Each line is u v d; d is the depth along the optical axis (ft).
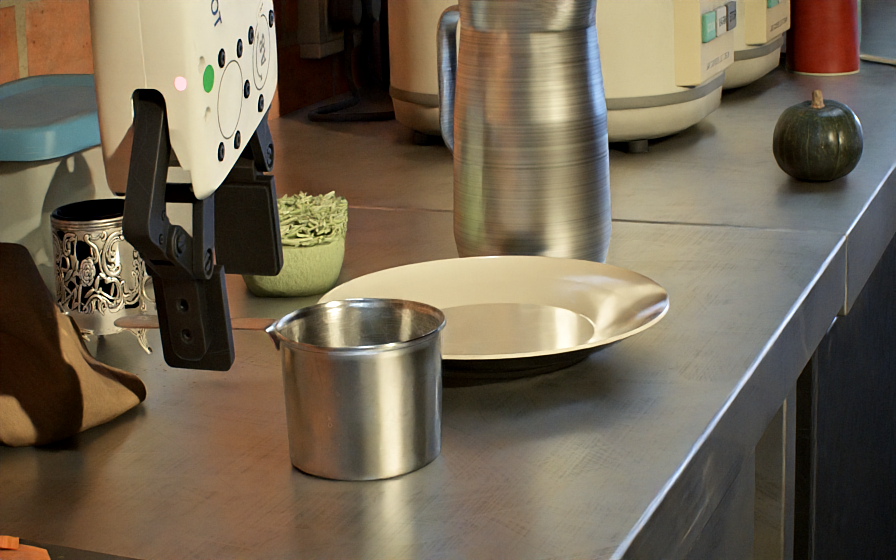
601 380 3.001
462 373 3.033
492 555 2.314
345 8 5.895
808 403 4.157
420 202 4.425
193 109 2.259
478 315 3.317
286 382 2.631
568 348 2.906
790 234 3.953
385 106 5.901
